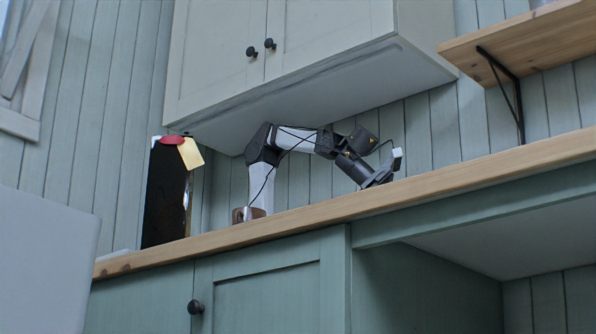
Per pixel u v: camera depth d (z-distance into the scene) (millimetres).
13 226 1423
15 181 2202
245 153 2280
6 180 2179
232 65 2416
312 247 1544
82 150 2414
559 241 1636
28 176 2240
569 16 1802
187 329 1712
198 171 2778
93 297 1985
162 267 1832
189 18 2654
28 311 1412
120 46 2631
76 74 2461
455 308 1744
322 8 2223
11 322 1380
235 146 2692
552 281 1863
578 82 1972
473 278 1838
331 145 2085
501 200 1318
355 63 2139
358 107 2409
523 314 1888
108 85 2556
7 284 1390
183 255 1752
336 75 2201
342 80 2254
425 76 2221
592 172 1219
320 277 1508
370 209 1444
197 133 2599
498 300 1911
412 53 2106
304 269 1551
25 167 2239
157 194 2054
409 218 1434
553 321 1829
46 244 1471
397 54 2113
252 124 2531
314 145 2142
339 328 1441
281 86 2293
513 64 2023
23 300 1409
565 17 1807
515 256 1741
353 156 2055
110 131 2517
